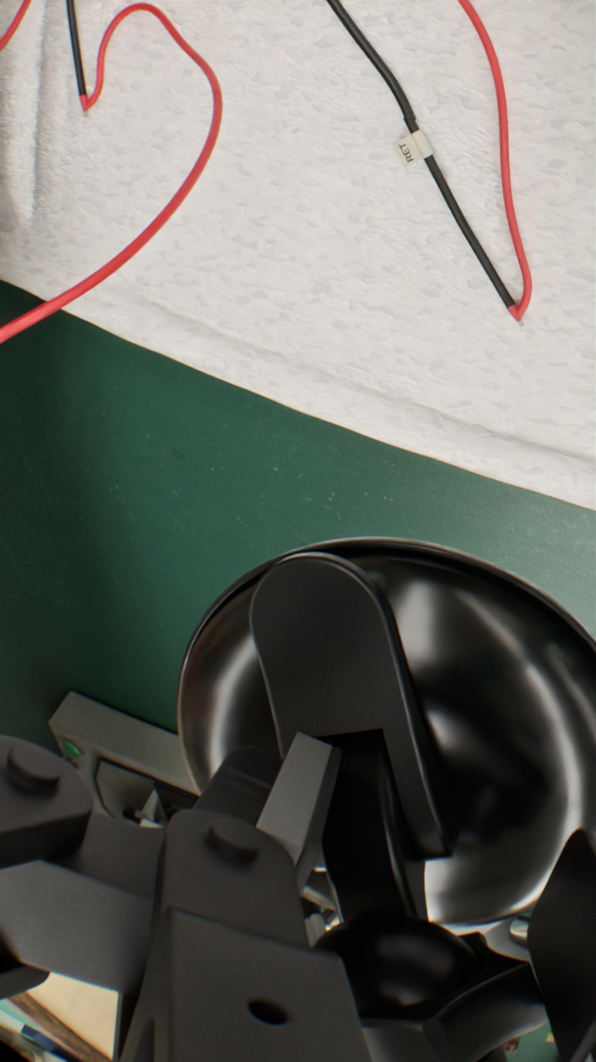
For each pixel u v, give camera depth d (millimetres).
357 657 109
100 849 52
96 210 409
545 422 422
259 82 378
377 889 87
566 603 503
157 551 534
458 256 397
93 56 381
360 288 407
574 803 114
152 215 407
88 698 616
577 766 114
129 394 489
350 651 109
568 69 364
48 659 612
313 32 368
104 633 580
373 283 406
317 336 420
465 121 376
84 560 551
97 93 384
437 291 404
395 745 103
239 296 417
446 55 367
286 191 395
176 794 570
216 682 114
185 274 416
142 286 423
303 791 79
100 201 407
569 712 116
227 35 372
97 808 625
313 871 109
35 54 385
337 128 383
